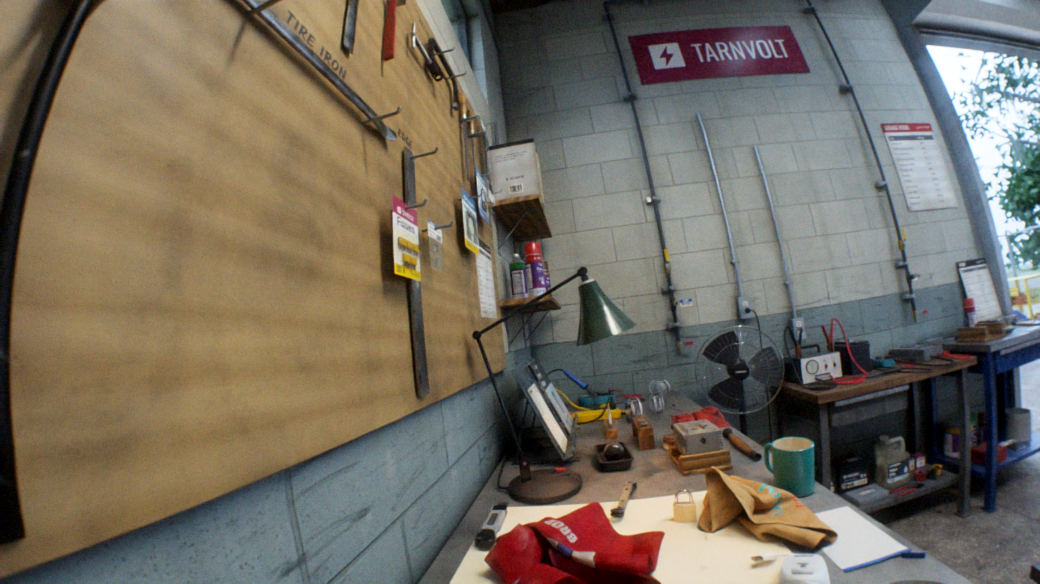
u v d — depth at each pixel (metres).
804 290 1.733
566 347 1.931
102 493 0.133
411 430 0.563
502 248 1.545
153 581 0.153
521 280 1.460
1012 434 1.172
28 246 0.113
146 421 0.172
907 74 1.708
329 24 0.410
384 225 0.536
